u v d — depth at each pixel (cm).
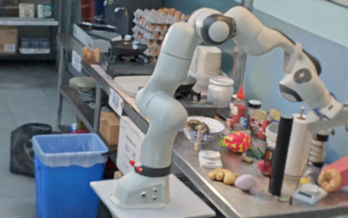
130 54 393.8
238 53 372.8
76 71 683.2
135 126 345.5
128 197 232.8
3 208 405.0
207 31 219.2
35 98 610.7
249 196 257.9
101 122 407.6
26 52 688.1
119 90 369.1
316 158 287.9
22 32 719.1
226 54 426.7
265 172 276.6
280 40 234.9
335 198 263.6
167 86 231.4
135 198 233.7
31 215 400.9
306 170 288.6
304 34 857.2
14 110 574.2
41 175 373.9
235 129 326.1
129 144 347.0
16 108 579.5
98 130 414.2
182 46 223.5
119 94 363.8
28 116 563.8
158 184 234.6
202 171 276.4
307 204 256.0
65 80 674.0
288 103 363.3
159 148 231.3
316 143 286.4
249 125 327.8
